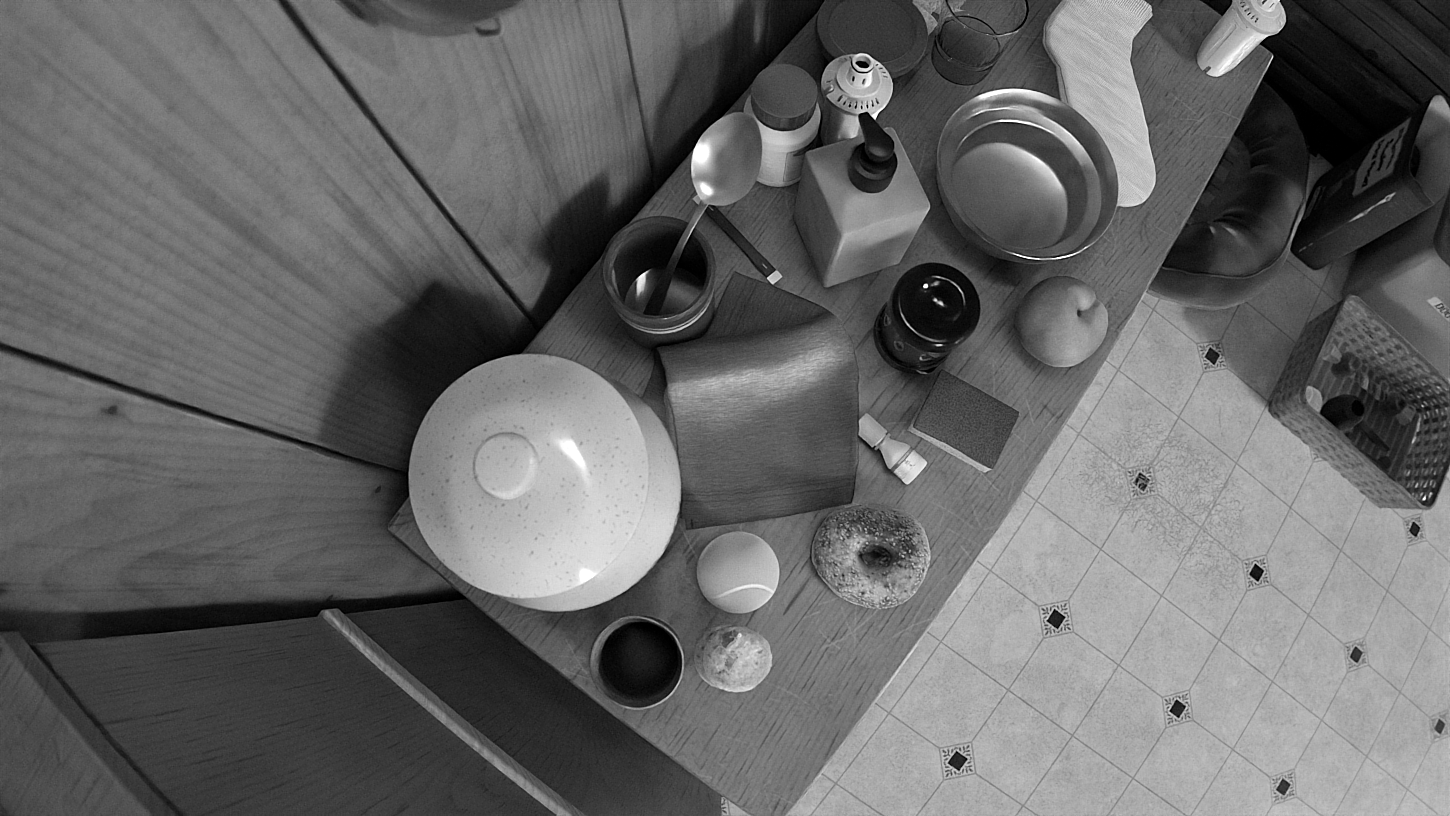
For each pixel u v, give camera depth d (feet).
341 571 2.358
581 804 2.327
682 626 2.220
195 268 1.126
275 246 1.265
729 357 2.237
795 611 2.227
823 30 2.348
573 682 2.195
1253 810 4.656
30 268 0.846
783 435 2.307
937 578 2.242
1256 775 4.704
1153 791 4.705
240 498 1.624
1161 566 4.994
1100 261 2.425
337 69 1.144
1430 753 4.682
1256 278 4.887
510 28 1.437
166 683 1.331
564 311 2.394
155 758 1.123
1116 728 4.793
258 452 1.588
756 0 2.302
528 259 2.177
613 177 2.305
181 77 0.891
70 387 1.019
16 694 0.999
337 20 1.065
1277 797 4.668
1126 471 5.119
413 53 1.258
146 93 0.858
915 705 4.843
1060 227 2.437
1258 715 4.785
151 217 0.988
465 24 0.948
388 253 1.581
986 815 4.699
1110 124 2.470
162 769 1.113
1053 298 2.144
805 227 2.328
